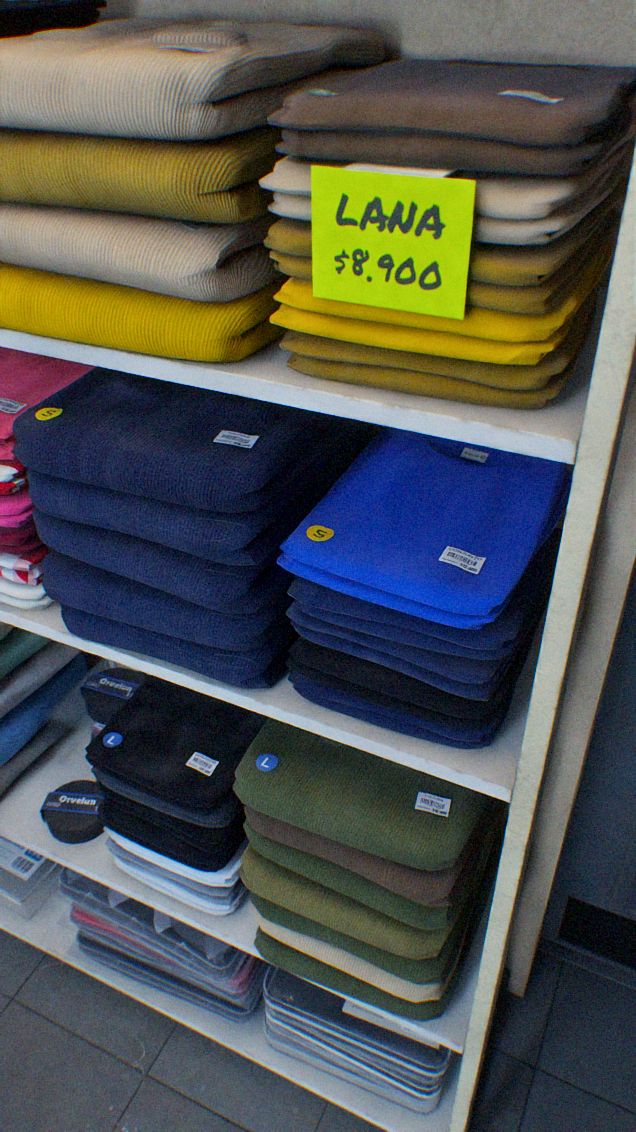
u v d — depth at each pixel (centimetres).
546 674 68.9
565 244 56.9
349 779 95.6
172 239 62.7
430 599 72.1
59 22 80.9
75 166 62.1
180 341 66.7
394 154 53.6
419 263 55.4
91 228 64.5
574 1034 151.6
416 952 98.7
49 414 82.0
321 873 99.7
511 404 60.8
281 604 86.0
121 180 60.7
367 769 96.8
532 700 71.0
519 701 87.8
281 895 104.6
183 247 62.2
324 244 57.6
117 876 128.4
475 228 54.2
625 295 50.7
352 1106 133.5
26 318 71.9
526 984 159.0
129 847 122.2
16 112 61.3
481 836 100.4
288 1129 140.0
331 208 56.0
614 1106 142.2
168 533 78.3
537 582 83.9
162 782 108.6
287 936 110.2
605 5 71.8
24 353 103.5
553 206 53.2
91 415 81.4
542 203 52.2
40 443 80.0
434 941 98.3
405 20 79.0
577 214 55.1
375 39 75.1
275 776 96.2
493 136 50.9
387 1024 126.5
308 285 62.3
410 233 54.6
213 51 60.7
